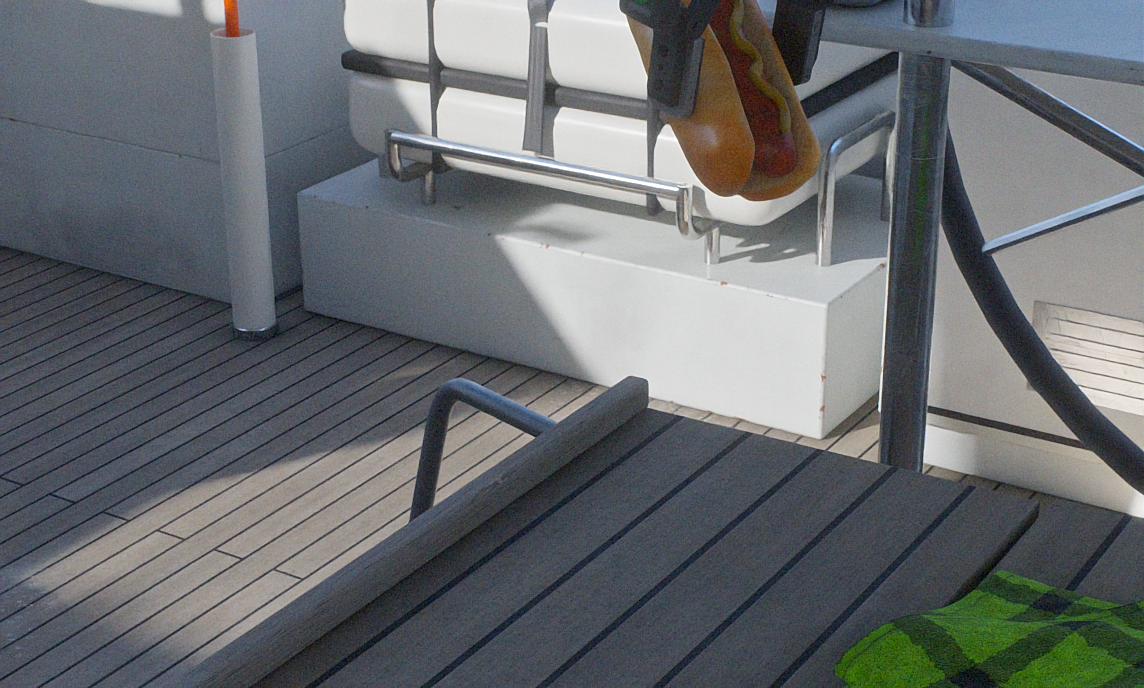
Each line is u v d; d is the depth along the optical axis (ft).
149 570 8.748
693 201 9.804
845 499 4.051
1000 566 3.784
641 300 10.168
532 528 3.964
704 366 10.094
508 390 10.464
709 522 3.971
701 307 9.981
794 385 9.837
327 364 10.802
